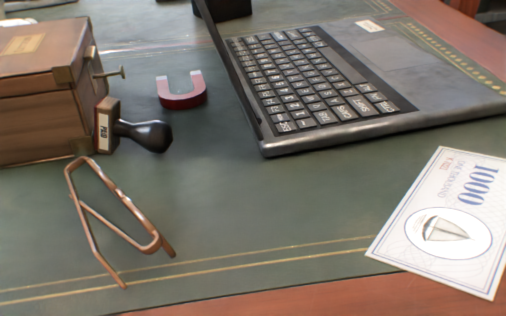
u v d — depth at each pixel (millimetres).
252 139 452
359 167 396
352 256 309
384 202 354
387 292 282
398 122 424
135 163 433
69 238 351
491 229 319
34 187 414
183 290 298
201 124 488
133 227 355
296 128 428
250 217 352
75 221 368
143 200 383
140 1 969
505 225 321
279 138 415
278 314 275
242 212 358
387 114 435
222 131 471
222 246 328
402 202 350
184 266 315
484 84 507
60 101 422
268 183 387
